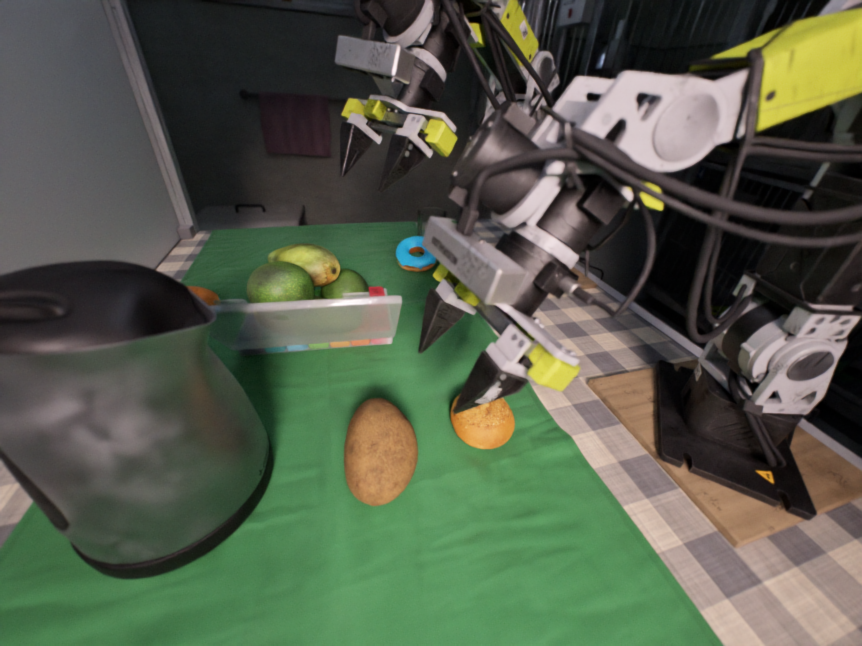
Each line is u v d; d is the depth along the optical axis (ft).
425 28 1.140
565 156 0.662
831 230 0.879
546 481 1.137
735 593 0.903
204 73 6.097
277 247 2.628
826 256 0.889
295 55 6.331
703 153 0.682
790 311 0.974
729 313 1.012
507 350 0.806
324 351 1.632
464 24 1.191
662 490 1.135
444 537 0.977
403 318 1.904
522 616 0.837
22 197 1.325
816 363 0.985
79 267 0.704
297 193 7.590
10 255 1.249
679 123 0.649
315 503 1.032
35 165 1.401
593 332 1.894
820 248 0.903
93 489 0.692
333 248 2.670
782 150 0.681
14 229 1.276
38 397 0.610
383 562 0.917
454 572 0.907
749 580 0.929
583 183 0.784
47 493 0.679
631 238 6.124
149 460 0.727
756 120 0.677
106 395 0.656
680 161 0.690
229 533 0.929
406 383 1.483
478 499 1.074
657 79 0.615
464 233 0.789
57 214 1.487
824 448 1.269
